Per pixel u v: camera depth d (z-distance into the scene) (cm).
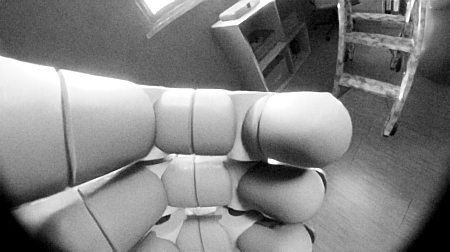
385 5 87.0
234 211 5.1
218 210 5.4
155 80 92.2
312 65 123.8
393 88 43.5
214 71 117.1
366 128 60.6
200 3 95.0
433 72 36.9
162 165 5.0
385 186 33.6
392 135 44.9
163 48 89.8
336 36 132.8
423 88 43.7
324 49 129.6
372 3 109.3
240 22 76.6
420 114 38.7
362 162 50.1
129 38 75.8
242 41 84.5
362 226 28.0
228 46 103.6
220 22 99.8
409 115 44.3
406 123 43.6
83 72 63.4
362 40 49.3
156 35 84.9
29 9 32.3
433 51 33.8
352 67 95.8
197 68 107.9
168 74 96.5
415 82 50.4
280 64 114.0
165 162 5.2
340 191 47.3
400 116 48.7
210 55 111.2
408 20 35.3
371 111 64.7
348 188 45.8
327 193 50.6
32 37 37.9
